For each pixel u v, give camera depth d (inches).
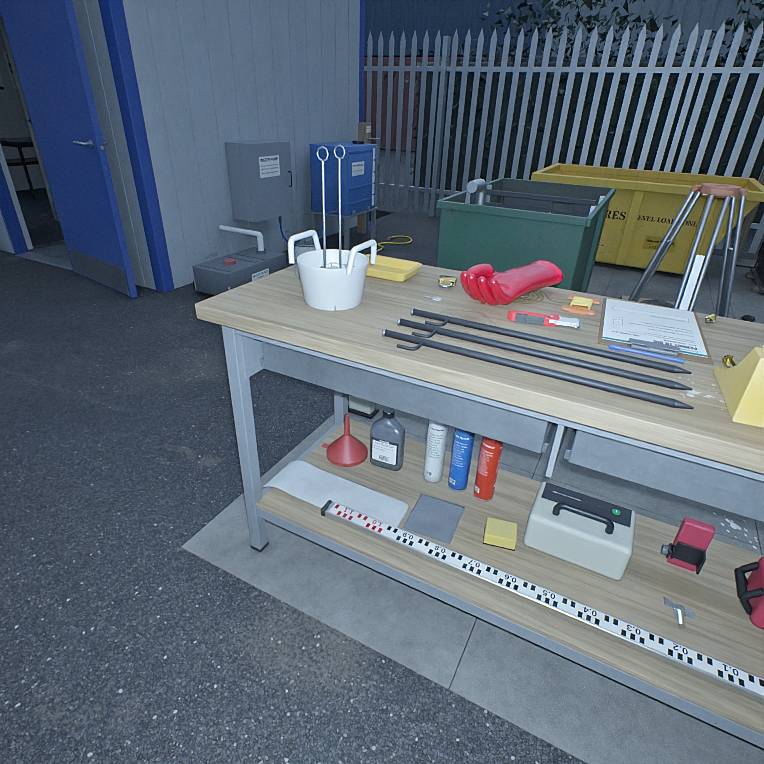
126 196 141.36
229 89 153.43
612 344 42.02
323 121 198.21
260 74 163.02
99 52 124.01
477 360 39.62
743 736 41.86
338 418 77.57
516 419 42.05
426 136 329.24
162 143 137.80
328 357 45.60
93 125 122.86
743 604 48.54
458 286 55.82
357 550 55.86
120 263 141.18
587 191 141.79
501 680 51.87
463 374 37.61
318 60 186.60
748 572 54.58
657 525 60.34
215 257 165.58
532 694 50.74
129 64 123.95
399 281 56.40
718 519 73.69
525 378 37.23
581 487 78.90
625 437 35.57
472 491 64.55
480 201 110.06
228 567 63.18
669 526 60.26
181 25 133.67
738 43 186.21
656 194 173.54
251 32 155.31
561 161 298.62
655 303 149.53
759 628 48.65
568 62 278.35
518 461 84.18
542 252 105.75
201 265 145.95
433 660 53.49
